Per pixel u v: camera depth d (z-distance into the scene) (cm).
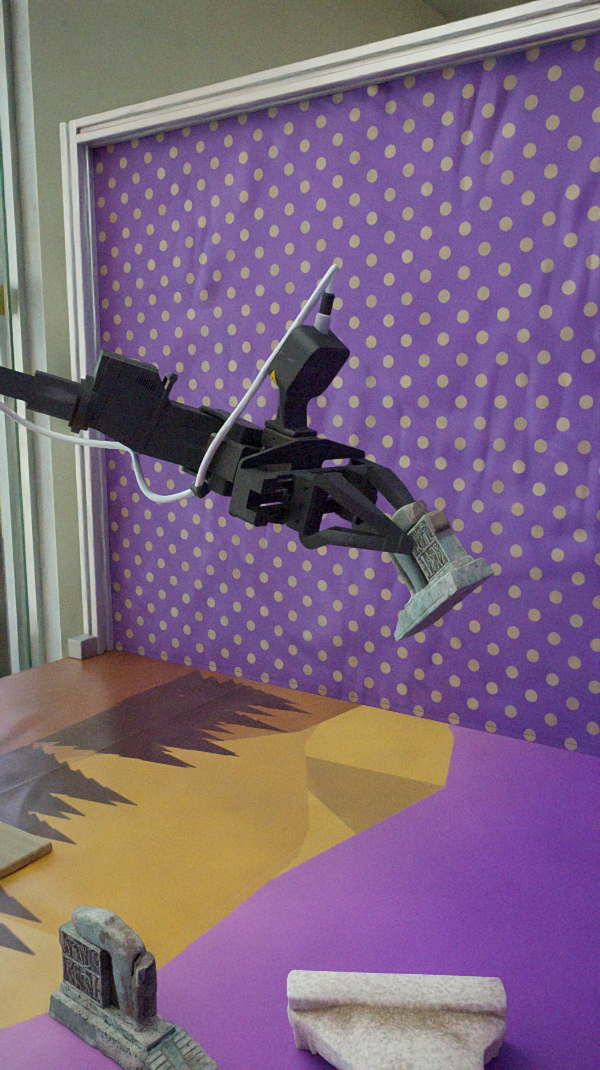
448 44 84.8
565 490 87.3
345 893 65.3
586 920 61.8
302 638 108.0
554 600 89.5
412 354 94.5
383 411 97.4
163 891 65.7
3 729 97.5
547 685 91.1
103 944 49.6
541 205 84.8
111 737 95.1
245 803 79.6
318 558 105.0
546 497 88.5
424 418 94.8
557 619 89.6
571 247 83.8
